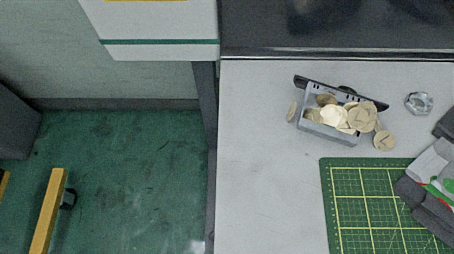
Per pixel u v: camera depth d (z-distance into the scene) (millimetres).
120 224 1275
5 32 1022
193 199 1321
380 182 481
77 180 1366
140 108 1517
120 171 1383
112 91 1379
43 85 1337
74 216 1292
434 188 463
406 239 441
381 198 469
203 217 1285
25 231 1265
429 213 447
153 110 1529
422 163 488
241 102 555
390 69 586
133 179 1365
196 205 1309
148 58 605
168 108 1513
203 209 1300
